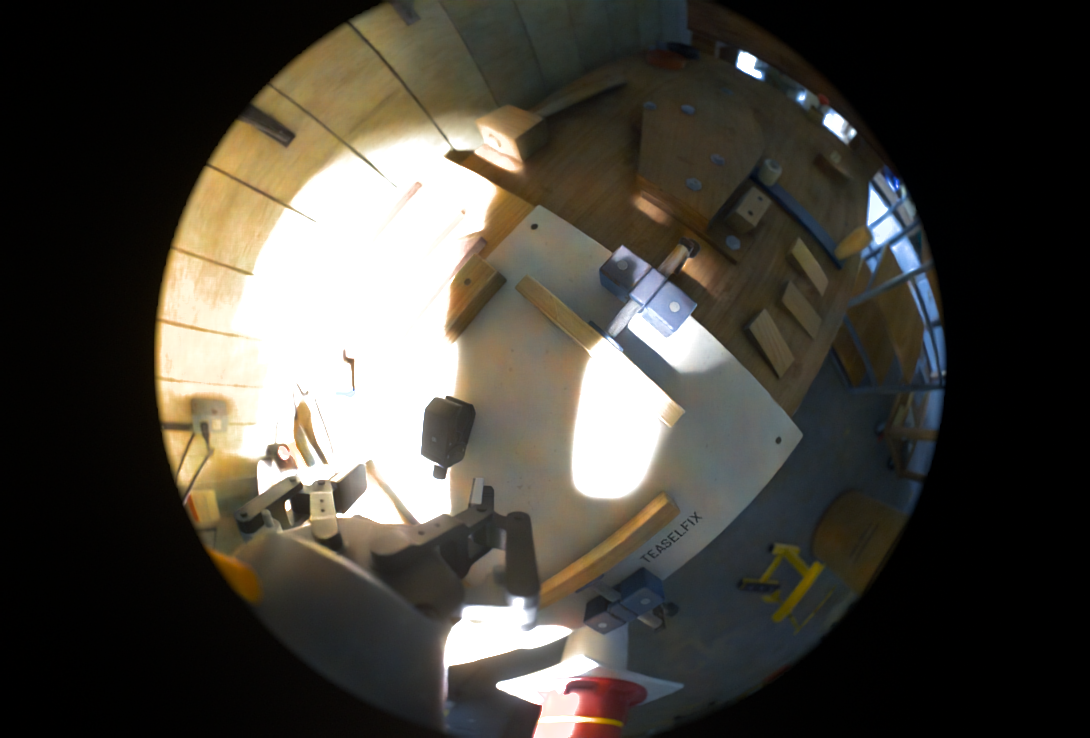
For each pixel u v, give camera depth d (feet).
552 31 0.916
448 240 1.147
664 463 0.815
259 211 0.690
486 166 1.394
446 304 0.929
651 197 1.114
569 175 1.268
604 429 0.870
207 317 0.657
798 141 0.958
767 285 1.006
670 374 0.841
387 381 0.959
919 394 1.709
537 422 0.919
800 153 0.958
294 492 0.296
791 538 2.797
